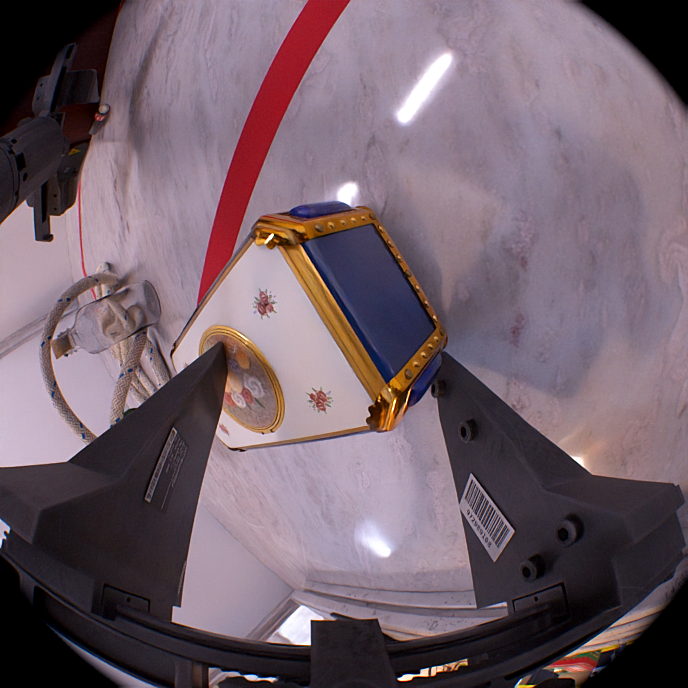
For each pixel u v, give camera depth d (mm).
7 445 341
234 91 99
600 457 82
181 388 69
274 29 75
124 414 208
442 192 81
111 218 232
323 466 181
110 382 598
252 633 413
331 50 72
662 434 63
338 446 162
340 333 66
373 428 70
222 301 83
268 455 219
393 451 140
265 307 73
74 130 177
